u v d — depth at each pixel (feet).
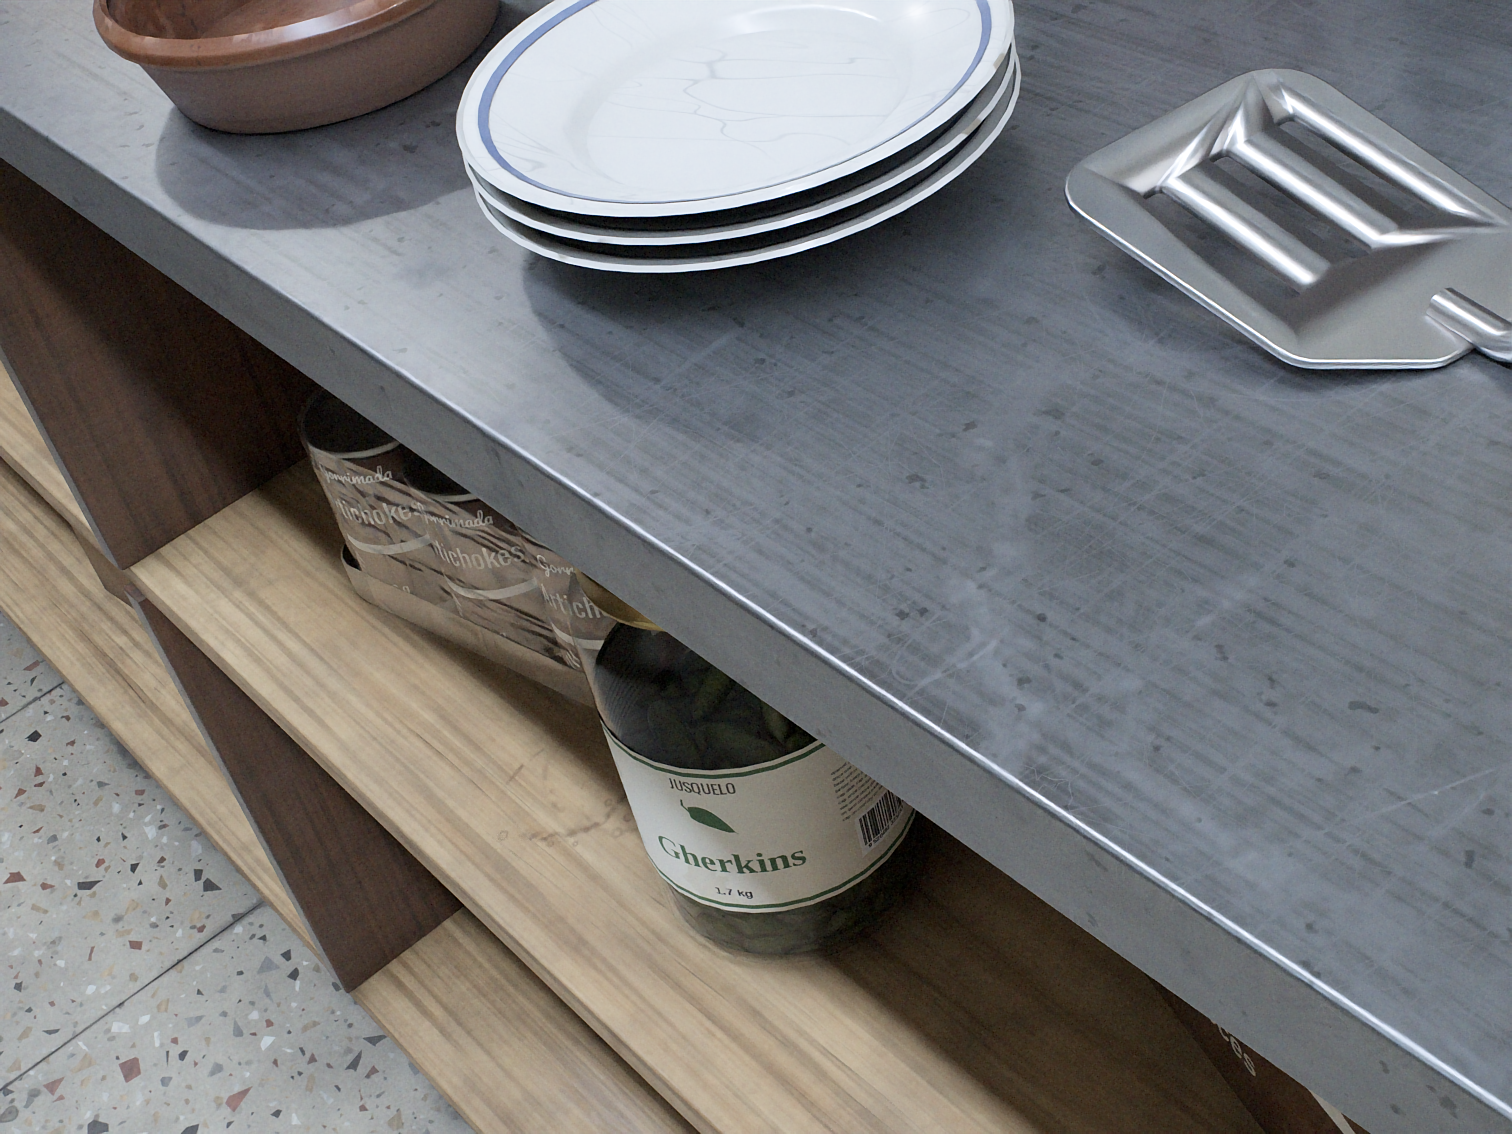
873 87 1.759
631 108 1.817
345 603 3.536
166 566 3.721
